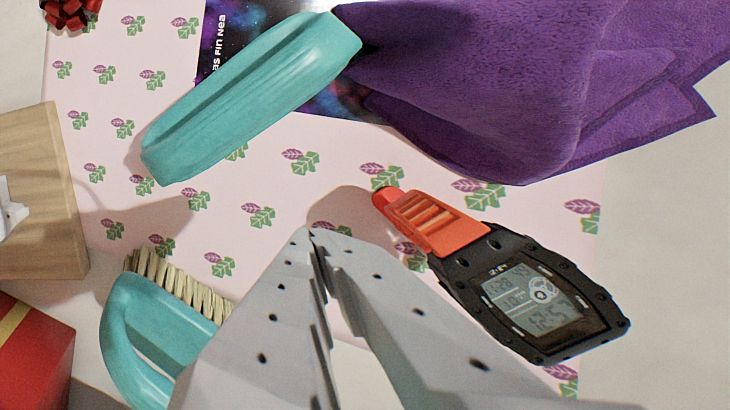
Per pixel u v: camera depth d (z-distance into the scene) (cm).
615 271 12.7
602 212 12.9
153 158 13.3
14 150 23.4
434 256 10.5
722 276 11.7
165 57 20.4
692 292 11.9
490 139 12.7
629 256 12.6
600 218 12.9
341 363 16.3
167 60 20.3
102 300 21.9
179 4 20.0
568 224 13.2
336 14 16.2
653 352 12.3
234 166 18.6
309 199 17.0
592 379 12.9
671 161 12.2
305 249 7.2
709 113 11.7
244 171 18.3
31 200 22.6
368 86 14.8
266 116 11.1
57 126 22.9
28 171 22.8
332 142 16.6
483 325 9.5
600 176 12.9
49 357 20.3
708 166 11.8
